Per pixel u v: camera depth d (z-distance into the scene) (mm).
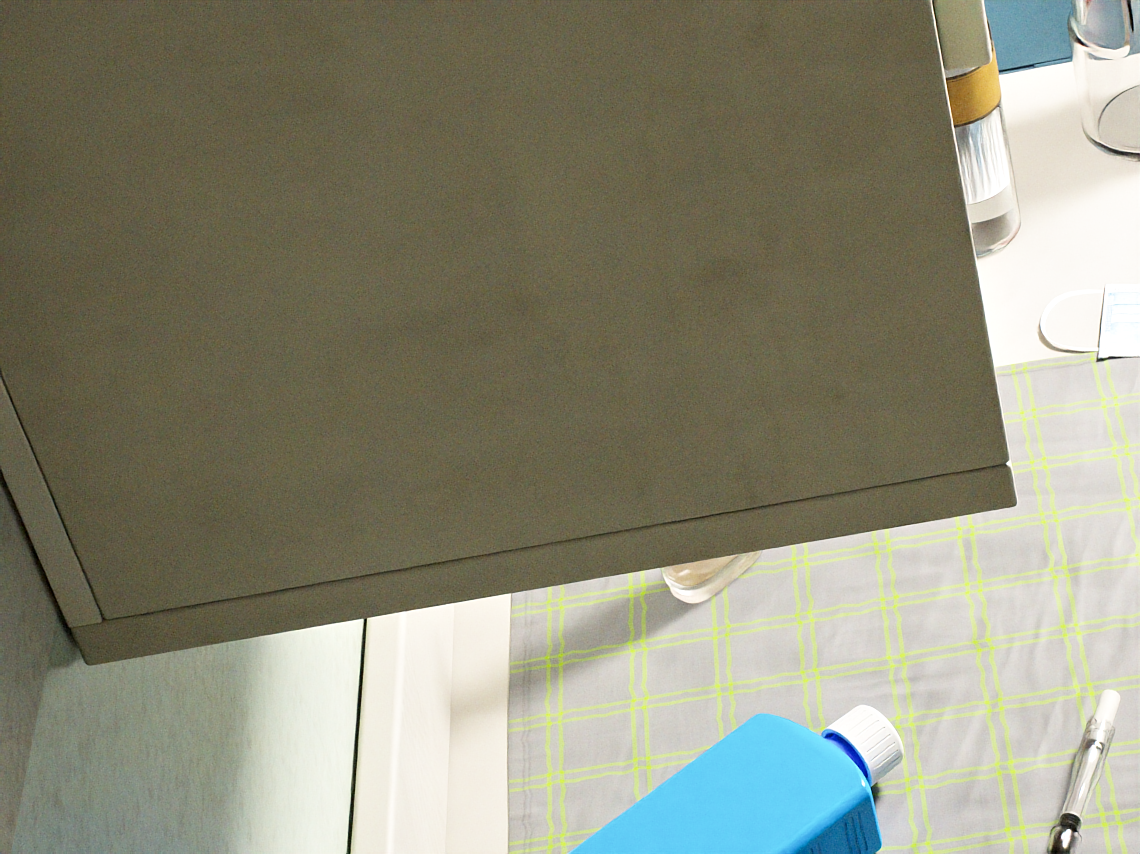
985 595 1511
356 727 1409
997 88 1682
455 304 919
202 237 903
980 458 957
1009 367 1649
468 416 945
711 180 892
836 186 894
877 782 1427
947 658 1482
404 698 1418
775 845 1349
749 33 862
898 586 1530
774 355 931
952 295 918
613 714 1503
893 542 1557
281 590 989
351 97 874
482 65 868
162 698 1100
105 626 997
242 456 954
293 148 885
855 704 1471
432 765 1456
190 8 856
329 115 878
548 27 861
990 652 1478
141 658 1082
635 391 939
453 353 930
